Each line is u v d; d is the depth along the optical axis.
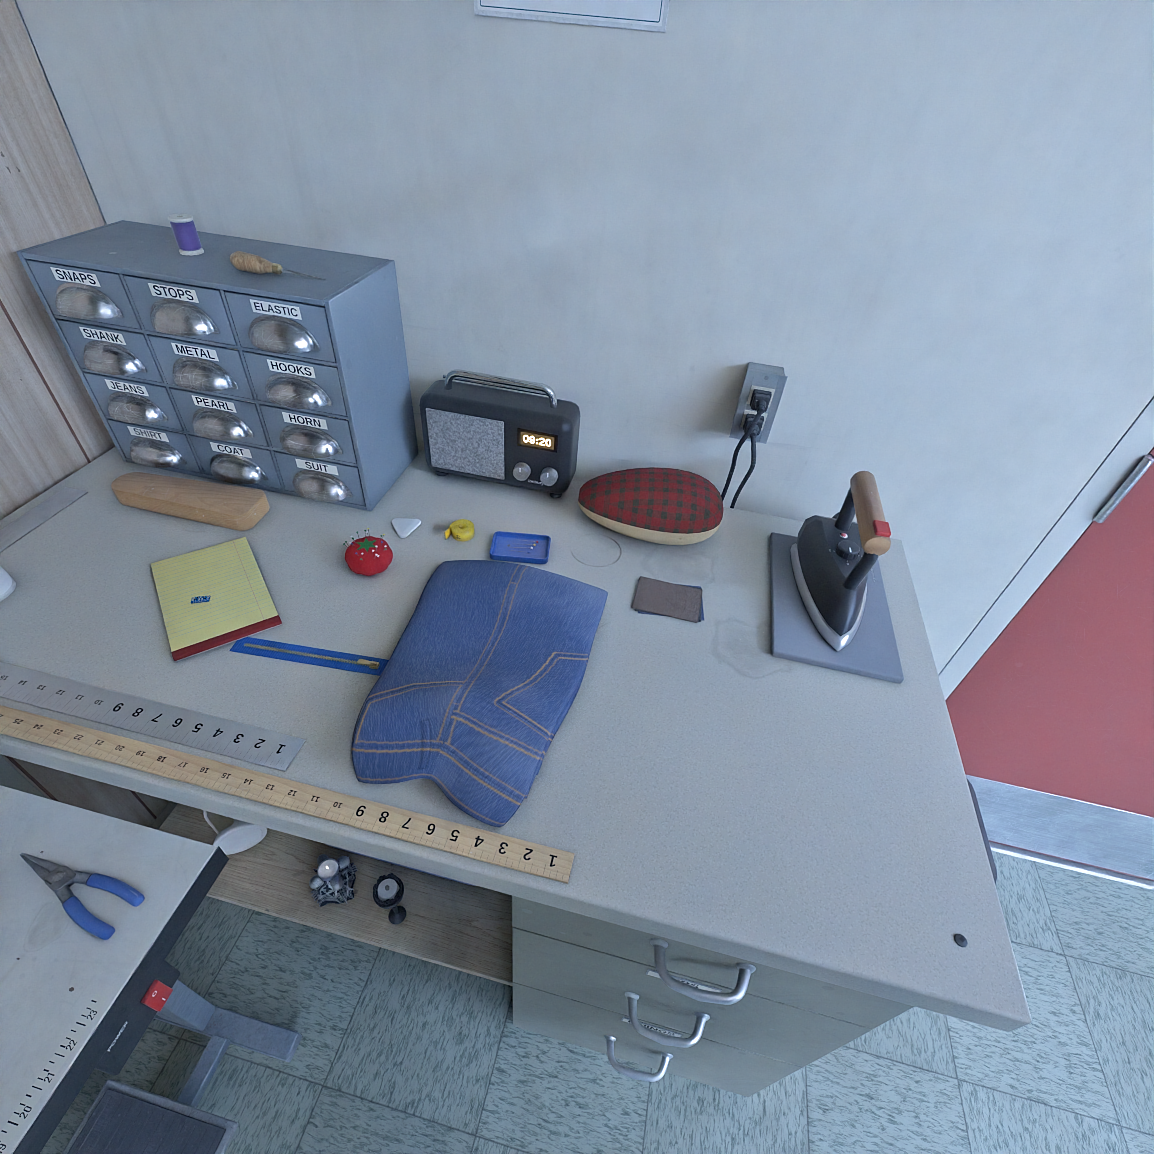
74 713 0.683
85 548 0.882
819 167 0.742
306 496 0.963
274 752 0.665
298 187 0.896
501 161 0.815
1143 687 1.148
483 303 0.948
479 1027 1.232
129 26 0.810
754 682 0.783
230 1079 1.148
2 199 0.852
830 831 0.643
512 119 0.781
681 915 0.573
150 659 0.746
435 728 0.634
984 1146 1.150
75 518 0.928
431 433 1.001
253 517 0.934
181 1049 1.176
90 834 0.725
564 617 0.786
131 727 0.675
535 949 0.824
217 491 0.949
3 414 0.909
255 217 0.940
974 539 1.023
